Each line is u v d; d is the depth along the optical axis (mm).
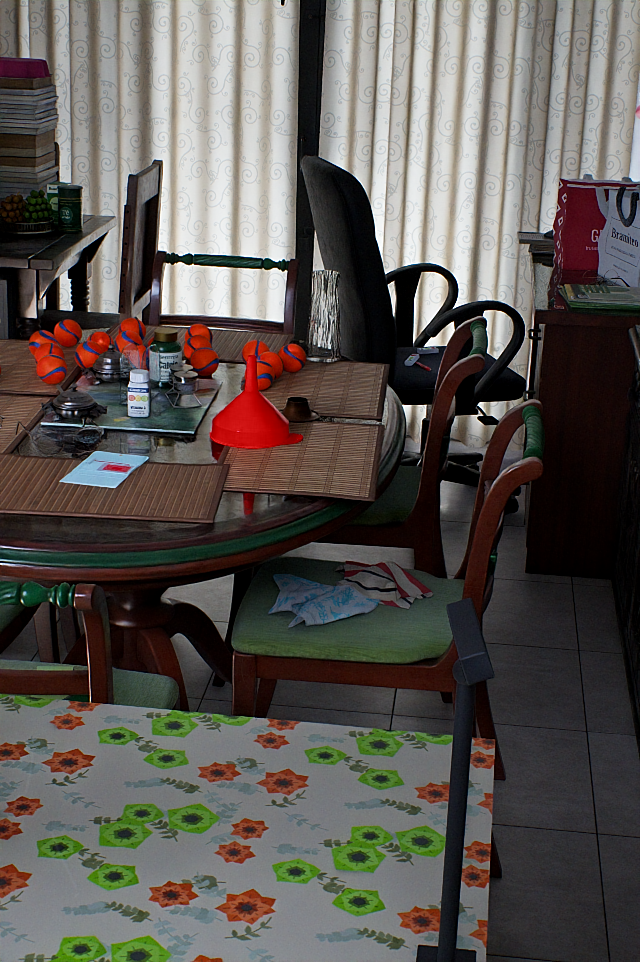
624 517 3822
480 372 4830
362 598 3096
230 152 5442
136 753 2008
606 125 5235
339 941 1646
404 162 5311
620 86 5158
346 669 2938
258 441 3034
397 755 2027
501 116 5219
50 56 5369
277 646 2929
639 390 3921
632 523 3821
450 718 3665
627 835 3207
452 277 5140
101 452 2965
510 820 3246
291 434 3119
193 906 1696
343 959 1617
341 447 3061
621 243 4643
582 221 4810
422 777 1976
